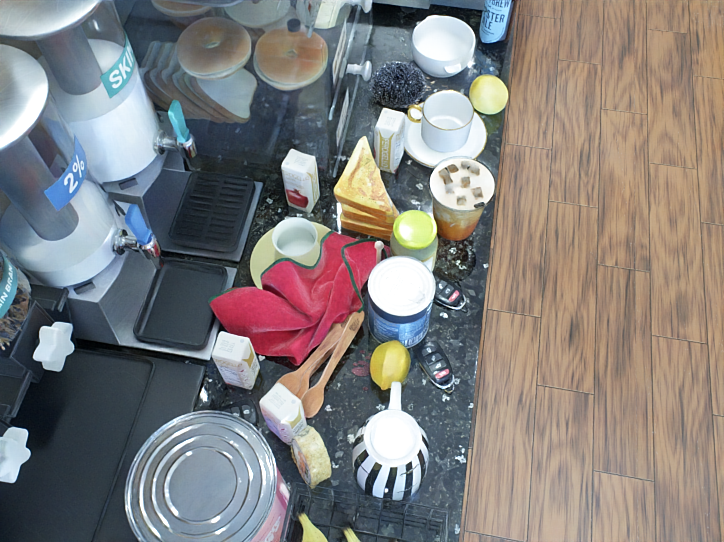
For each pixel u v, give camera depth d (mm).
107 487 890
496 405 1871
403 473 808
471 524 1727
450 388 965
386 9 1326
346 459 919
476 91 1156
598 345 1953
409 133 1169
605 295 2028
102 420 932
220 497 727
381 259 1044
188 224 1064
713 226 2139
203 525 714
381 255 1045
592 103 2378
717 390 1890
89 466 903
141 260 1054
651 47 2501
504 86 1165
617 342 1957
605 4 2608
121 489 892
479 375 1912
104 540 863
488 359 1934
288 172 1025
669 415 1857
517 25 2561
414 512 887
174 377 963
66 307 853
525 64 2466
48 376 962
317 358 961
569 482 1774
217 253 1059
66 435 922
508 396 1883
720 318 1992
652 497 1757
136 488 732
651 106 2370
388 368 927
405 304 905
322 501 894
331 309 952
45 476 897
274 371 978
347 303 960
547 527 1723
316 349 967
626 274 2061
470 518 1734
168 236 1074
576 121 2341
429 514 856
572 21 2567
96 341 1002
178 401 947
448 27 1259
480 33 1264
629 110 2362
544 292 2033
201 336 990
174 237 1053
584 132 2318
